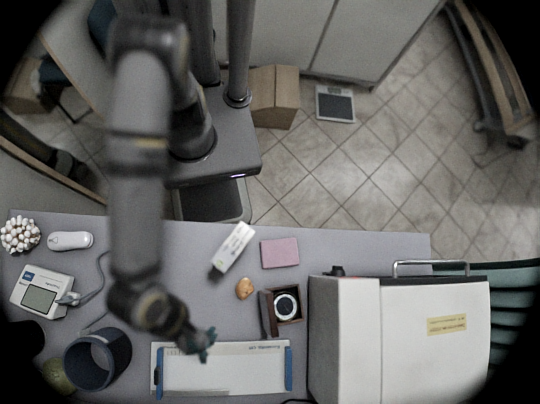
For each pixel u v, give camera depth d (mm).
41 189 819
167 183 666
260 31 1497
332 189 1744
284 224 1635
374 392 459
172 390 586
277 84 1579
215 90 744
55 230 654
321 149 1810
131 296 285
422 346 494
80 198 1080
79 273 638
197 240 705
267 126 1767
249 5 445
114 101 241
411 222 1766
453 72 2251
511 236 1878
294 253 717
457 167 1955
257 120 1697
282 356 647
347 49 1601
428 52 2265
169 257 683
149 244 289
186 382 599
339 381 458
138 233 273
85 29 944
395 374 473
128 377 592
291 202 1679
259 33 1512
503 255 1819
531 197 2031
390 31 1428
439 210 1826
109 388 576
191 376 605
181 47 264
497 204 1932
